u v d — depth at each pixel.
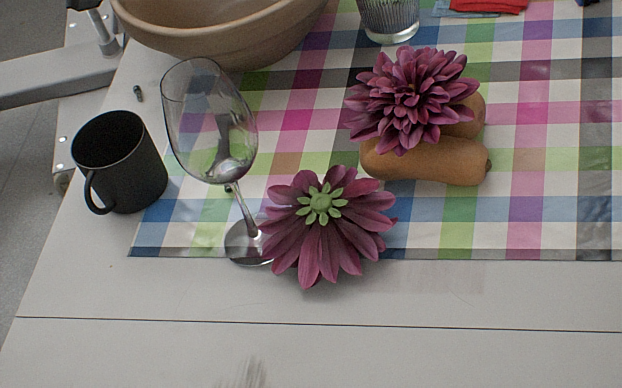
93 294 1.128
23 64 2.584
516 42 1.236
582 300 0.995
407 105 1.073
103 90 2.534
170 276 1.121
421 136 1.070
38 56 2.591
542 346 0.972
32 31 3.008
